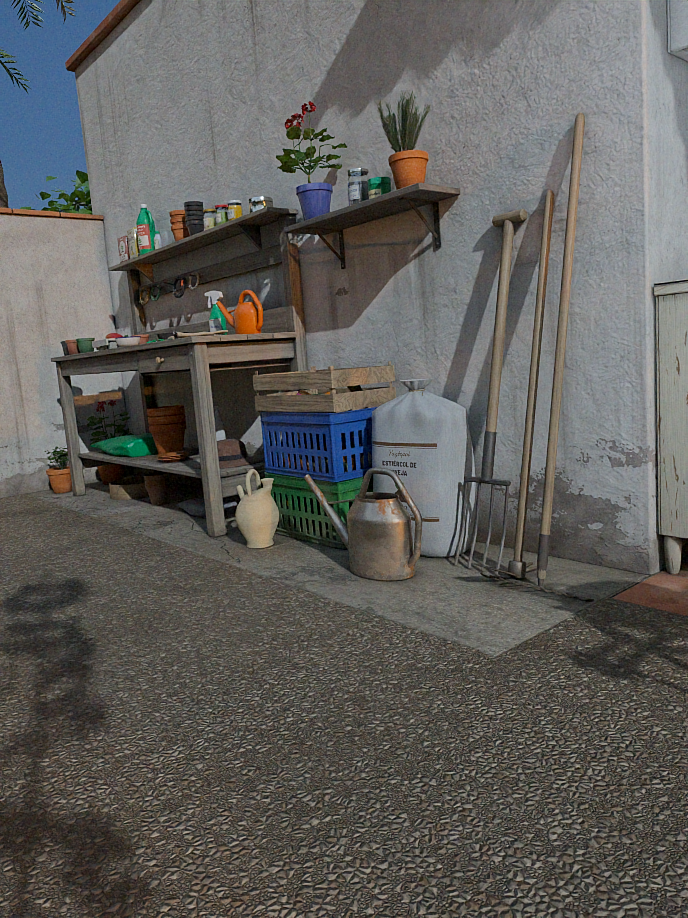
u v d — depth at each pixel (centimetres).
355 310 293.5
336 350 307.0
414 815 109.2
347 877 97.3
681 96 203.8
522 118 220.0
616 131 197.8
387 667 161.4
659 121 196.4
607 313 208.0
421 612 193.8
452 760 123.0
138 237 405.9
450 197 245.4
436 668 159.0
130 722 145.2
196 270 383.9
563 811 107.4
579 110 205.2
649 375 201.9
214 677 163.2
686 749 120.9
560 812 107.3
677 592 194.0
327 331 309.8
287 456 282.3
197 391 288.8
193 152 373.2
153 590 231.6
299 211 312.1
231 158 346.7
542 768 118.7
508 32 219.3
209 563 258.4
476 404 251.1
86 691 161.0
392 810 110.8
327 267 303.1
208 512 297.5
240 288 358.3
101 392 480.8
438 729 133.4
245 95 329.7
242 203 345.3
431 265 257.7
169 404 440.6
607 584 204.5
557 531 233.2
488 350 243.5
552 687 146.2
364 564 225.8
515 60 218.9
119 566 263.7
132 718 146.8
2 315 437.8
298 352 319.0
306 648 175.6
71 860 105.0
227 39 333.9
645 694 140.4
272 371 347.3
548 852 99.1
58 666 176.3
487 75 227.4
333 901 93.2
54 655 183.5
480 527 258.2
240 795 117.7
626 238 200.1
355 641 177.5
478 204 237.6
